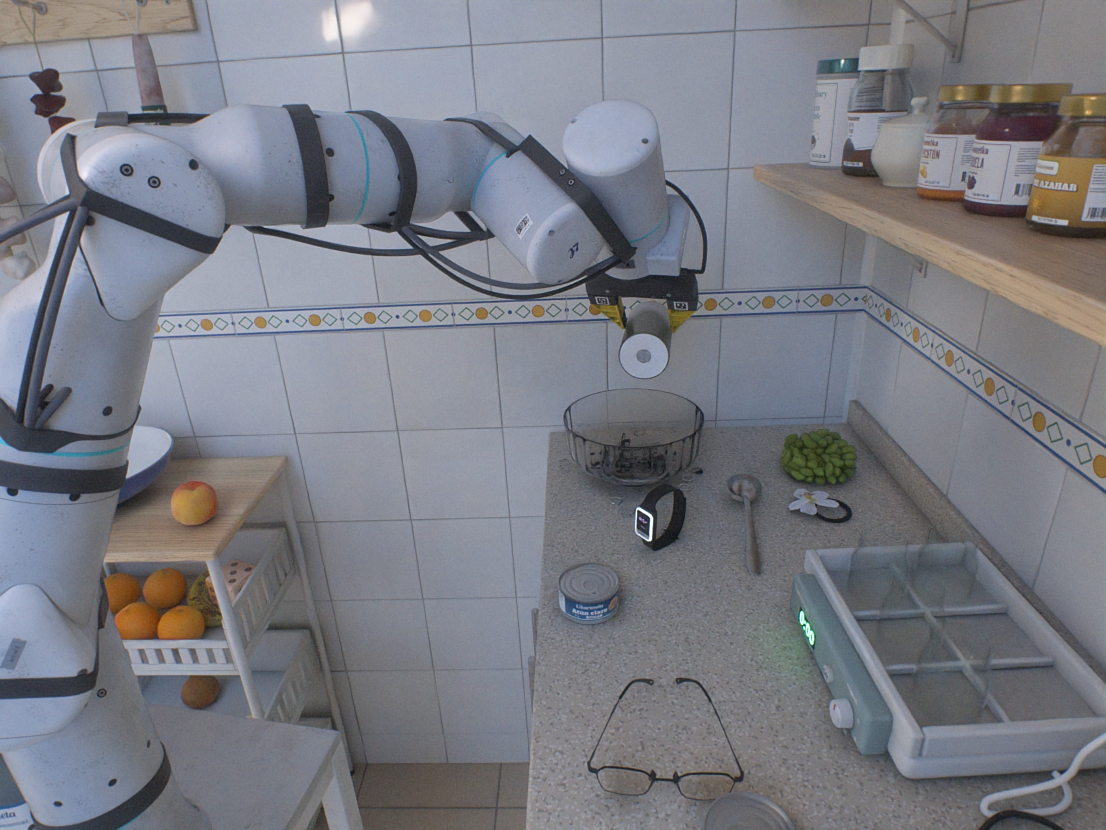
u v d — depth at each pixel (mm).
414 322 1257
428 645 1557
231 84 1108
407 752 1695
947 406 955
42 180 549
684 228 824
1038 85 564
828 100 961
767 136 1116
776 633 802
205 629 1298
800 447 1121
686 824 599
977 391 879
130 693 698
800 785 626
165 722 973
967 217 614
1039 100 567
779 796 618
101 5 1050
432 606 1513
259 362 1298
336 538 1450
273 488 1406
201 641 1178
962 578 809
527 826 605
